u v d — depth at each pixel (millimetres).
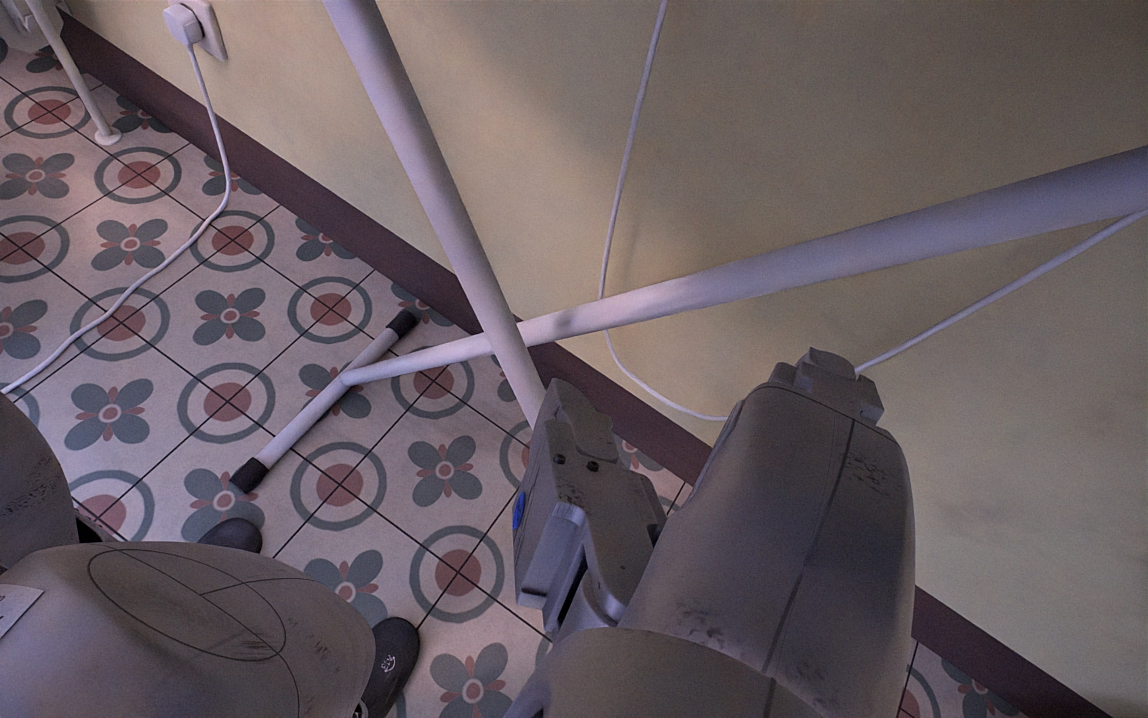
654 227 612
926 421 596
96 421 821
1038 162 393
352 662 216
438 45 598
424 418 913
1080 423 507
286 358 914
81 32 992
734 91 469
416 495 858
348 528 820
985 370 520
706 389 752
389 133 317
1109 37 333
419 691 749
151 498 790
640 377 812
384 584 797
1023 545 643
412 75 647
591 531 113
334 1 273
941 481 643
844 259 294
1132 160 213
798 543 90
